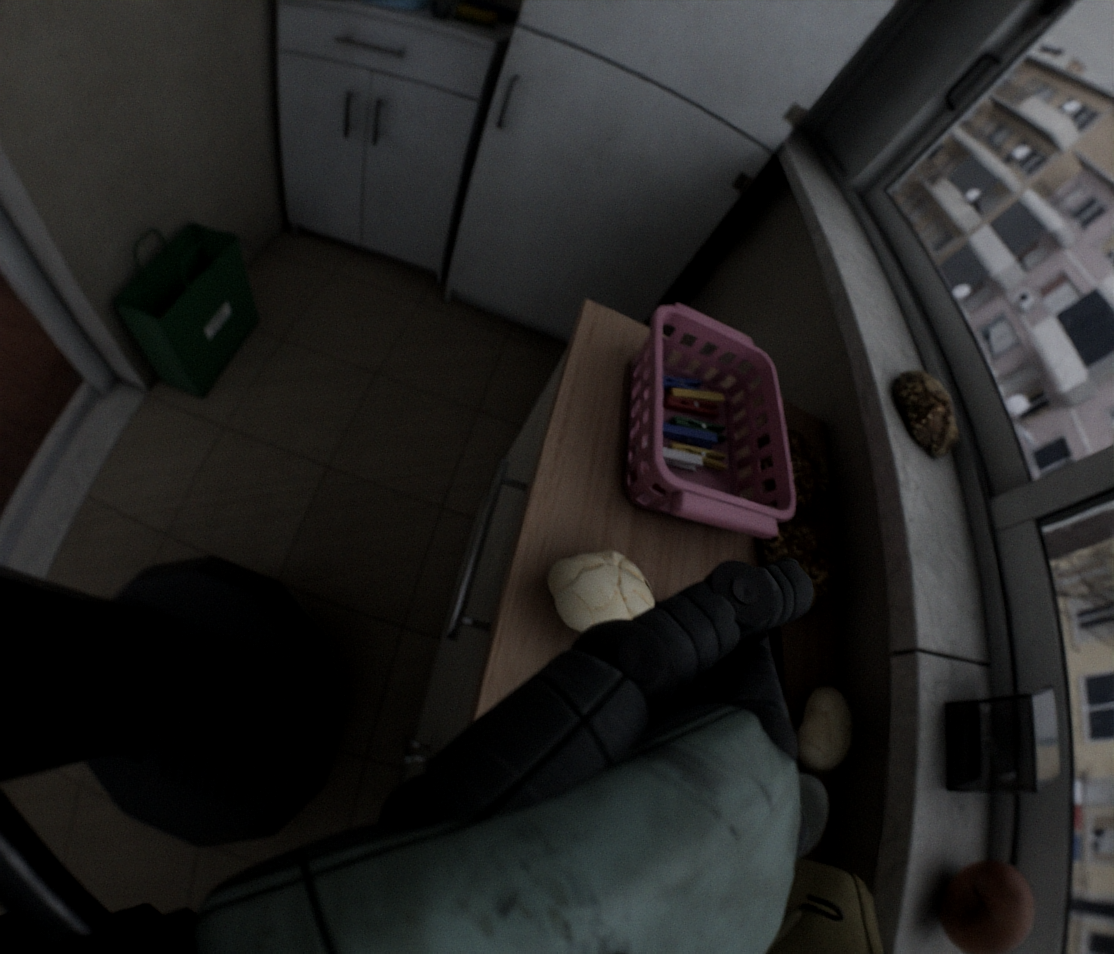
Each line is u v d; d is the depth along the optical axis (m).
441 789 0.065
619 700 0.083
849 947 0.135
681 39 0.627
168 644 0.573
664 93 0.737
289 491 1.007
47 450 0.733
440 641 0.934
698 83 0.702
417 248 1.302
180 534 0.851
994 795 0.255
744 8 0.543
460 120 0.911
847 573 0.482
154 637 0.531
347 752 0.827
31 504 0.672
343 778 0.798
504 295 1.344
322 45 0.719
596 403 0.444
